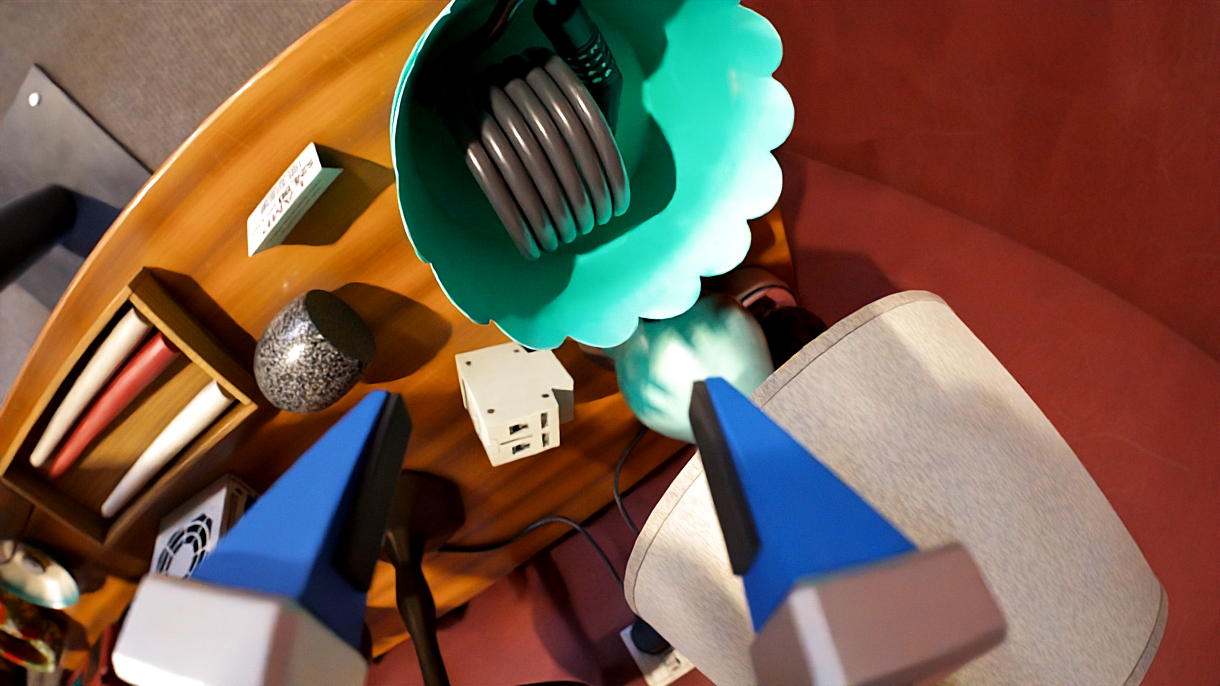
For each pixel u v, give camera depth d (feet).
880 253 2.057
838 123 2.331
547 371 1.082
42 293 1.844
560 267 0.971
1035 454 0.416
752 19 0.612
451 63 0.647
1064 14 0.917
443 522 1.307
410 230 0.550
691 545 0.527
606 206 0.732
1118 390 1.158
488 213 0.970
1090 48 0.911
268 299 0.829
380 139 0.792
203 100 2.060
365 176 0.814
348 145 0.768
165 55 1.773
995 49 1.255
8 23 0.990
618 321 0.824
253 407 0.826
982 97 1.454
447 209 0.925
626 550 1.665
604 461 1.599
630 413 1.528
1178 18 0.574
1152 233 1.056
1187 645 0.587
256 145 0.679
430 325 1.047
